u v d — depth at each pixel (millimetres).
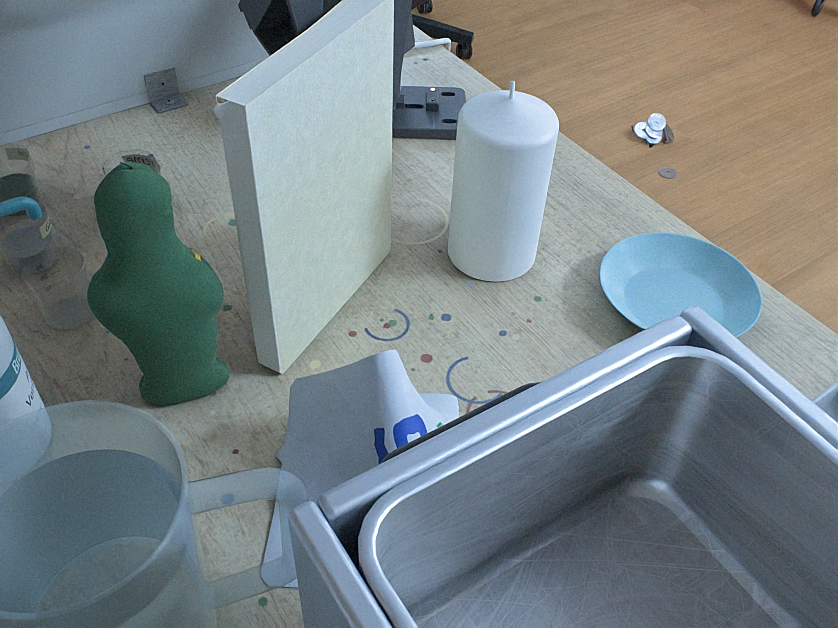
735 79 2563
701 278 640
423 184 717
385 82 538
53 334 580
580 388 279
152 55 763
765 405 277
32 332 581
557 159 751
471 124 557
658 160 2244
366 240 604
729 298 621
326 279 568
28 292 608
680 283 635
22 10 675
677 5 2908
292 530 241
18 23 679
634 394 293
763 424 281
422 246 660
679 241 649
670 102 2454
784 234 2042
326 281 569
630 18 2826
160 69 776
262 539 476
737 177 2202
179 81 795
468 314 609
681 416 313
